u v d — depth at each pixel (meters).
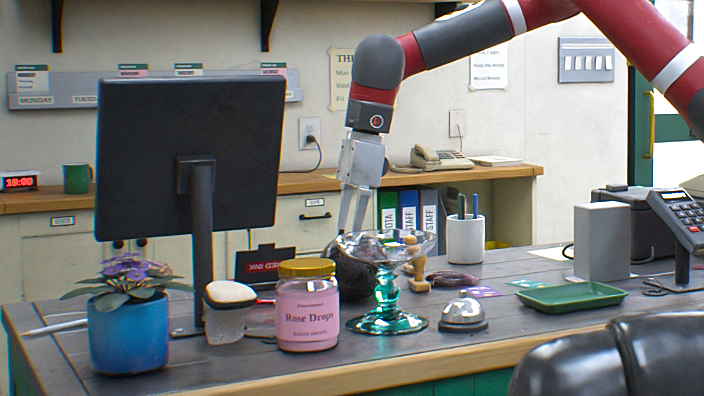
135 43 3.925
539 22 2.171
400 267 2.264
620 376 1.179
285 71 4.211
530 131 4.807
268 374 1.557
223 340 1.714
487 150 4.702
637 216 2.349
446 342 1.723
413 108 4.508
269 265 2.071
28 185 3.637
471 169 4.283
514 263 2.345
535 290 2.003
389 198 4.140
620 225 2.172
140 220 1.814
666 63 1.964
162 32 3.971
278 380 1.535
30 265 3.450
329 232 3.955
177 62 4.005
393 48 1.987
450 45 2.133
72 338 1.749
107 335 1.526
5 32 3.705
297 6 4.225
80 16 3.824
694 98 1.959
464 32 2.132
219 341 1.711
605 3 1.988
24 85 3.735
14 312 1.918
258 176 1.892
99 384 1.511
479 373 1.721
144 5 3.932
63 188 3.721
